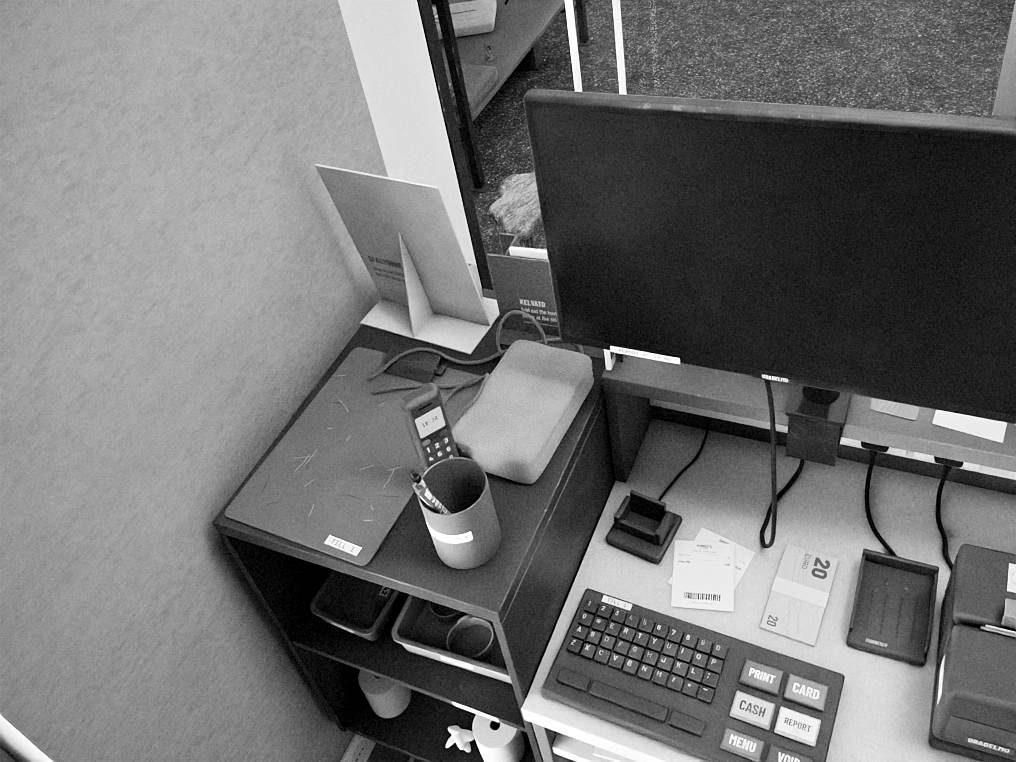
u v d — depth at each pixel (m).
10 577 0.914
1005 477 1.168
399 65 1.865
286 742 1.435
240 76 1.096
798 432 1.083
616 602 1.158
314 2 1.198
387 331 1.351
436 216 1.164
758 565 1.184
